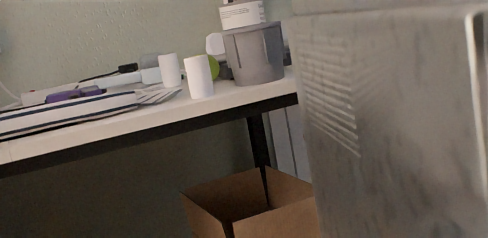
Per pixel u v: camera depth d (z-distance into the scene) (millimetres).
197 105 1049
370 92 547
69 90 1456
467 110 365
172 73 1359
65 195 1675
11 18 1574
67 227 1687
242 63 1125
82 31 1648
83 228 1704
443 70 387
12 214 1626
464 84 362
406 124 473
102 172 1709
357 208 681
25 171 985
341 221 778
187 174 1810
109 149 1035
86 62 1660
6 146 941
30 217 1645
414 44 425
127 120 1004
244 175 1665
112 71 1691
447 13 370
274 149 1905
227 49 1148
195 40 1776
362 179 635
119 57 1694
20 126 980
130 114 1045
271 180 1647
